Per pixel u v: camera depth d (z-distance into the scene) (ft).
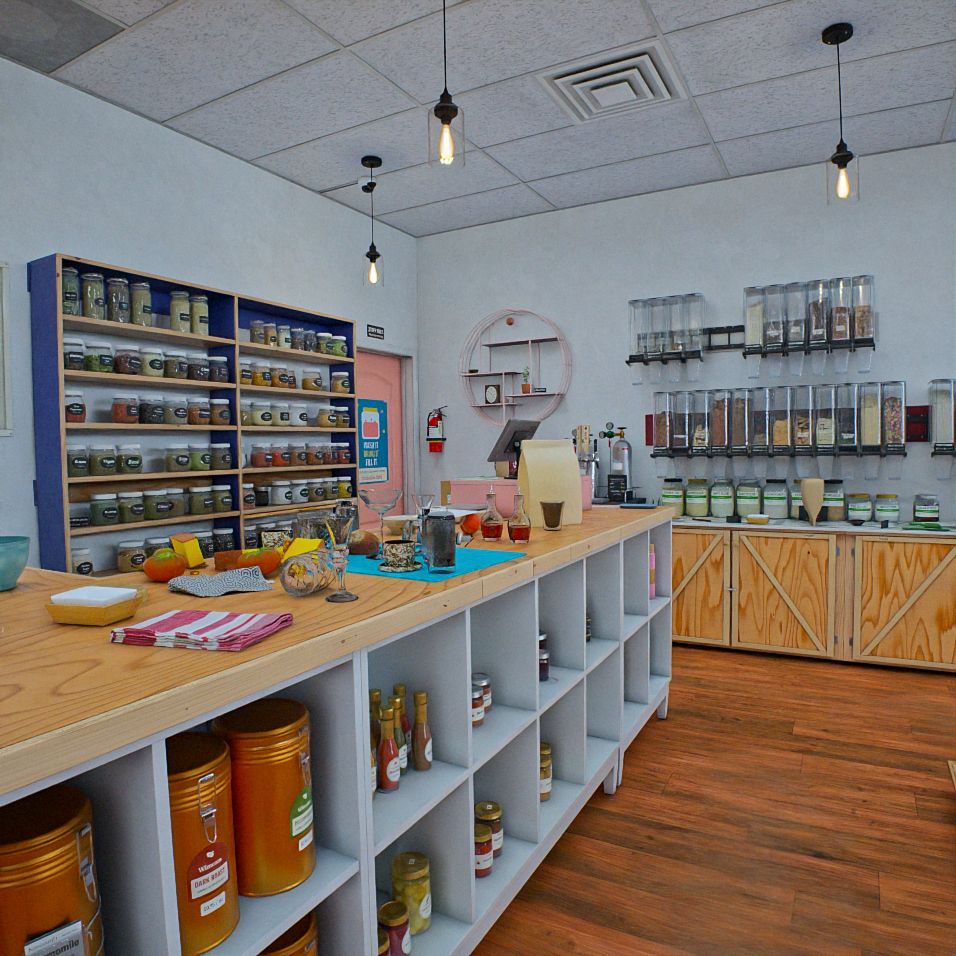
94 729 2.345
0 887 2.329
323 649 3.405
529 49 9.622
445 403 18.288
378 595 4.390
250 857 3.394
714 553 13.374
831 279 12.785
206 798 3.005
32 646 3.269
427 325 18.452
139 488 11.237
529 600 5.858
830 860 6.526
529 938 5.608
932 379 12.856
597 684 8.109
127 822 2.731
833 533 12.273
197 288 11.392
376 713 4.850
